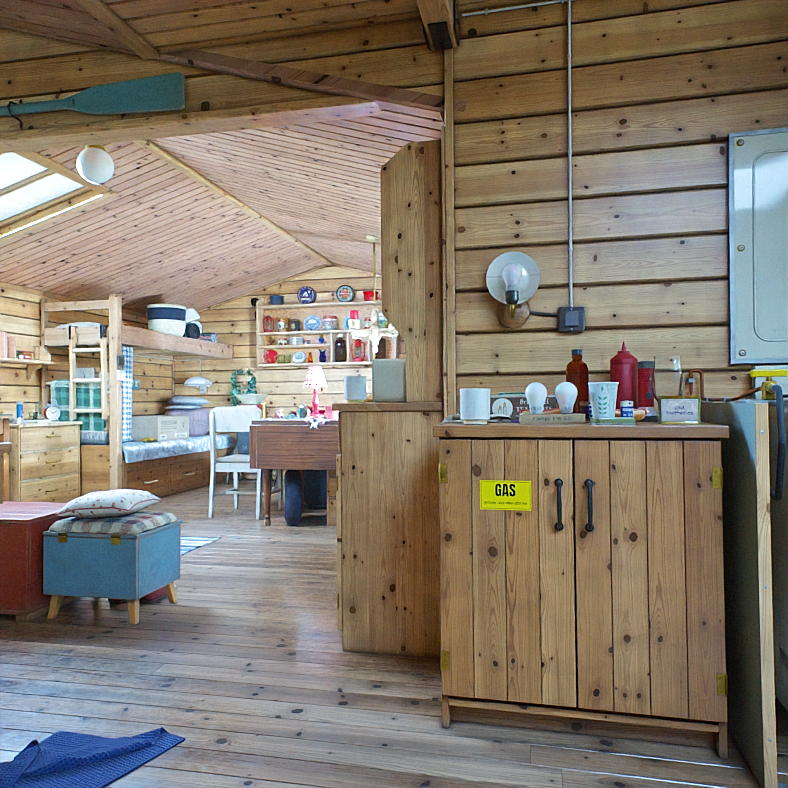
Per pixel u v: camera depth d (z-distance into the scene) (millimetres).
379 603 2265
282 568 3429
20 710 1889
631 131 2074
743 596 1580
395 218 2264
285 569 3408
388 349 7058
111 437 5428
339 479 2301
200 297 7108
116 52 2513
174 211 4871
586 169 2103
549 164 2129
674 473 1611
